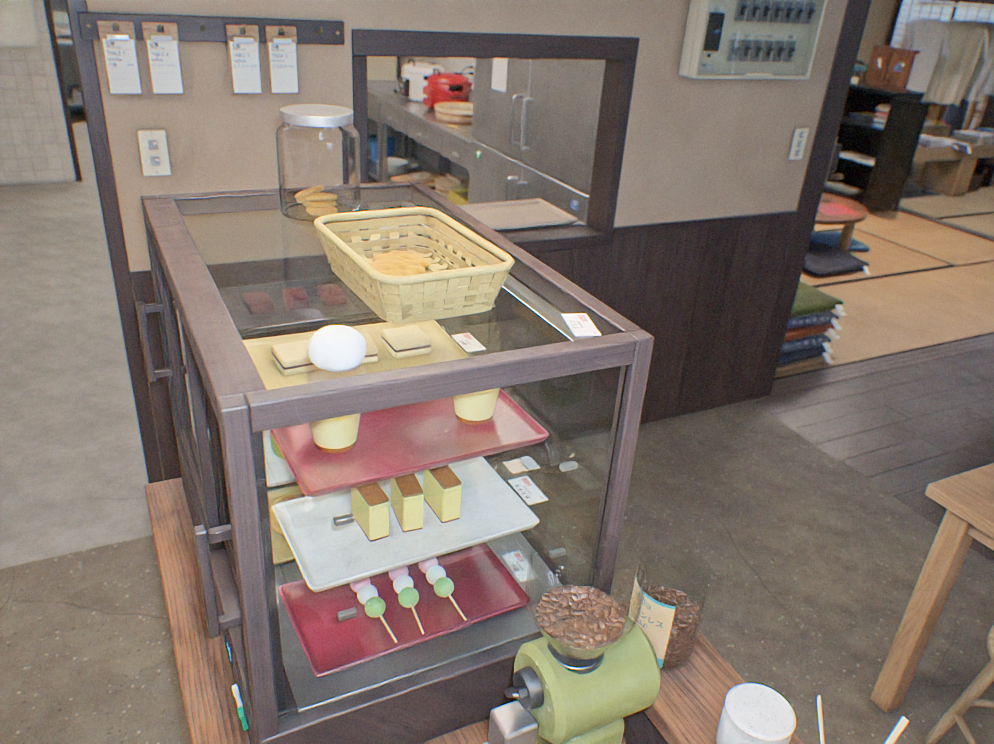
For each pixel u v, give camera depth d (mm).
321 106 1161
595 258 2965
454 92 5391
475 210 3075
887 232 6554
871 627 2481
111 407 3340
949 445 3517
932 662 2368
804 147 3195
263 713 857
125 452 3056
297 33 2144
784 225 3339
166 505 1395
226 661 1101
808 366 4151
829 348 4074
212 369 737
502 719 823
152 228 1089
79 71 1973
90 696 2070
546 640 832
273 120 2235
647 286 3144
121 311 2277
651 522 2882
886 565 2753
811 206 3358
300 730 894
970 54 7388
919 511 3054
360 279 887
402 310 849
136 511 2747
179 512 1380
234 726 1010
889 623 2502
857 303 5029
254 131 2225
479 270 861
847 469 3286
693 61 2691
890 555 2804
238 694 971
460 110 5370
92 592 2397
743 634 2419
